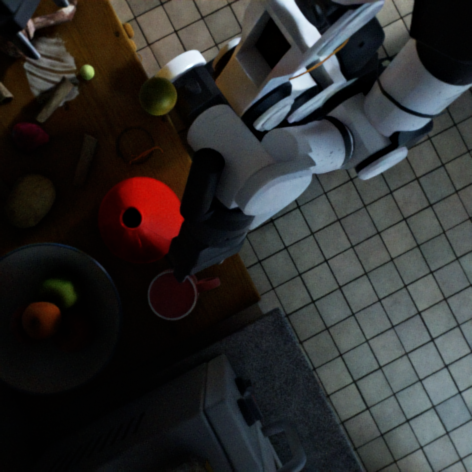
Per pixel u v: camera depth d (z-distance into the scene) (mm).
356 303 1782
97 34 902
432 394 1790
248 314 999
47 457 766
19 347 866
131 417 742
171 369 864
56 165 899
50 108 882
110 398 863
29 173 846
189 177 539
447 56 509
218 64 1145
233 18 1772
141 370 1000
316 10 839
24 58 898
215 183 536
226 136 550
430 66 551
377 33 1440
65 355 874
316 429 872
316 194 1779
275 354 870
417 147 1792
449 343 1793
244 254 1770
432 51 538
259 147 553
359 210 1784
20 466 818
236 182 542
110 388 982
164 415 666
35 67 898
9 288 861
